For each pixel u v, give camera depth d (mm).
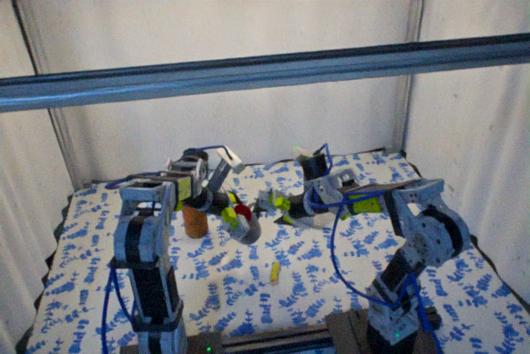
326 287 1256
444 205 806
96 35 1445
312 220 1212
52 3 1376
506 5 1130
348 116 1736
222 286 1271
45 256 1379
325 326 1101
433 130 1560
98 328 1167
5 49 1251
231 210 1115
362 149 1830
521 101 1116
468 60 569
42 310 1221
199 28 1482
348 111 1725
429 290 1237
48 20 1403
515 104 1155
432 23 1477
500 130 1218
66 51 1455
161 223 777
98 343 1130
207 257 1367
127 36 1459
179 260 1360
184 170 996
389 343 963
